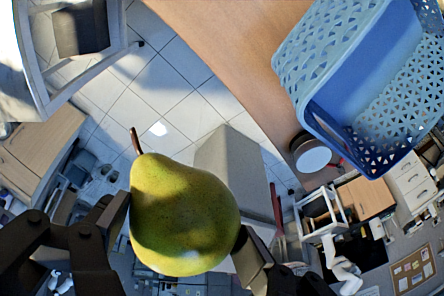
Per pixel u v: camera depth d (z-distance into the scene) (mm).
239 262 88
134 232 78
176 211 74
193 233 71
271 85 221
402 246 929
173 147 1330
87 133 1253
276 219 1363
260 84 221
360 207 1293
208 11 161
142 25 741
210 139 1199
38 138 727
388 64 164
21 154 606
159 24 743
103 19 506
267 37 178
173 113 1121
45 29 648
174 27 174
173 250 68
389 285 784
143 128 1211
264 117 257
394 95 173
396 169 1090
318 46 113
